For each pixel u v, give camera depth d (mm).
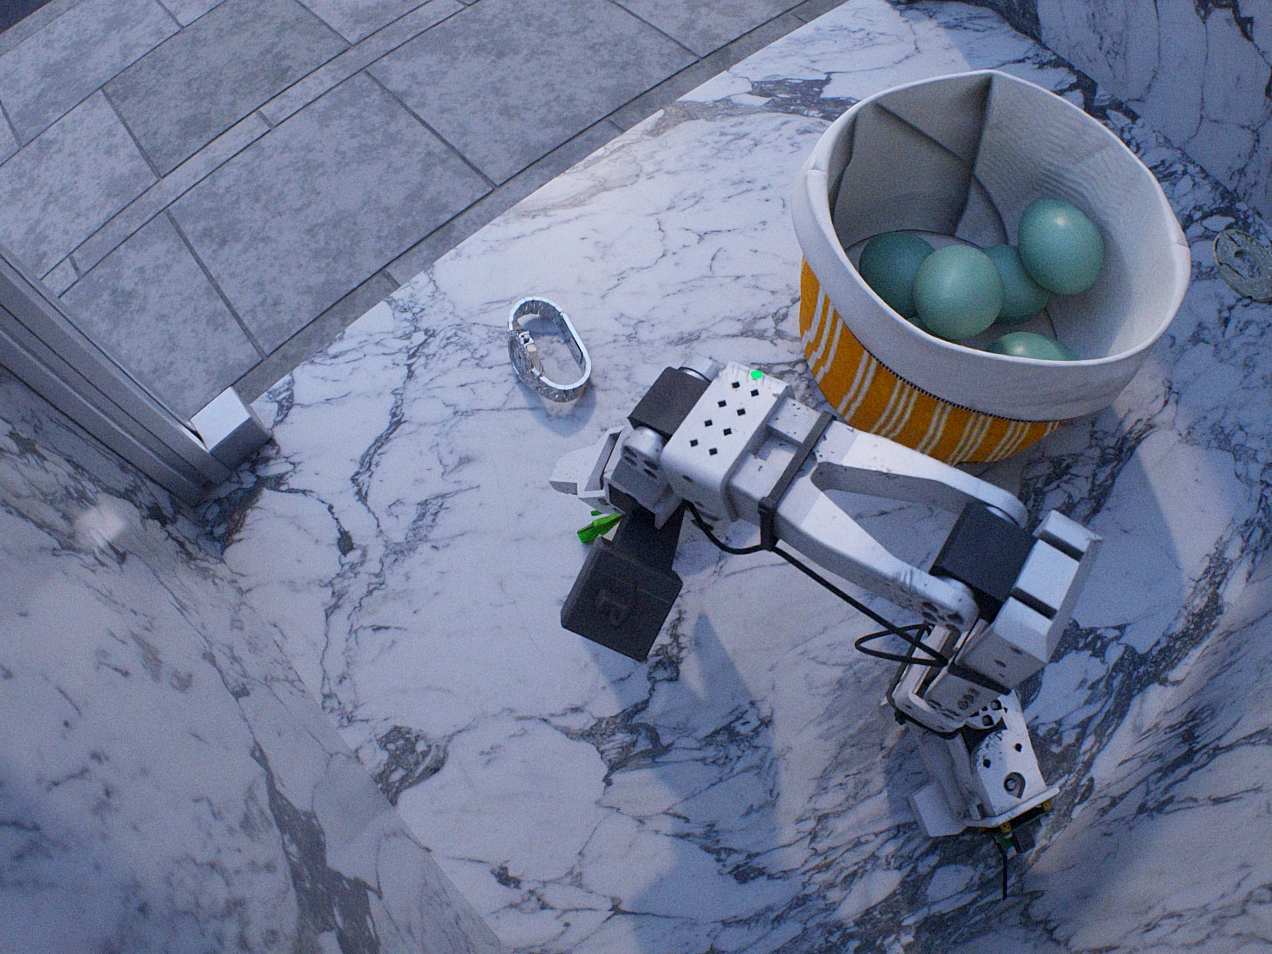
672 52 1876
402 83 1885
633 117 1799
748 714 507
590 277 624
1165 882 308
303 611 541
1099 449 558
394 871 405
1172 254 431
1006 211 586
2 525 267
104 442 461
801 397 582
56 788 195
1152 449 556
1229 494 541
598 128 1791
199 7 2107
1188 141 650
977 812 422
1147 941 281
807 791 488
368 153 1803
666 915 466
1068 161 507
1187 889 287
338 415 593
